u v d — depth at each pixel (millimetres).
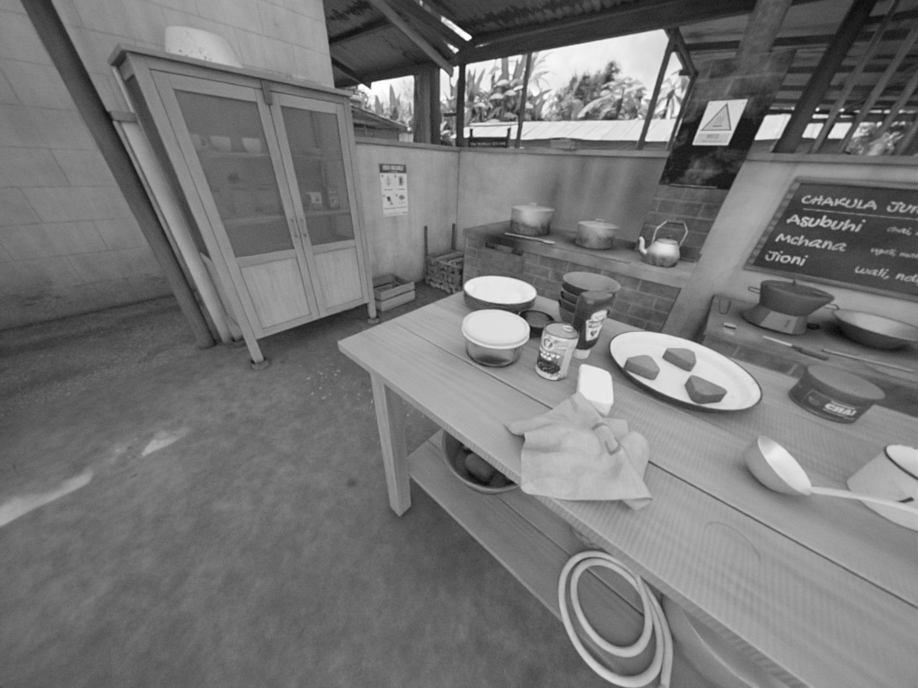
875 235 1569
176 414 1507
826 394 567
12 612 851
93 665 772
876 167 1495
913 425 574
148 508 1112
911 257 1522
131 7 1992
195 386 1690
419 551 1032
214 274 1718
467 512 947
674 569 347
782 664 283
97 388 1639
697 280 2149
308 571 968
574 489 416
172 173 1448
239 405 1581
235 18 2364
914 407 1274
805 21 3498
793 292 1692
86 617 849
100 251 2291
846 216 1607
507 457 468
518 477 446
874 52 3875
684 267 1752
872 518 410
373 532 1077
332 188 1937
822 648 294
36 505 1102
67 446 1320
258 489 1194
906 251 1525
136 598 890
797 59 4554
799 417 578
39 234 2055
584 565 822
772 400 619
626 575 807
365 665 795
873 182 1508
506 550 858
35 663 770
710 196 1683
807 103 1583
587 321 653
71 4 1830
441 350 722
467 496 992
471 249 2492
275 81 1404
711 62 1494
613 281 808
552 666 810
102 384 1669
